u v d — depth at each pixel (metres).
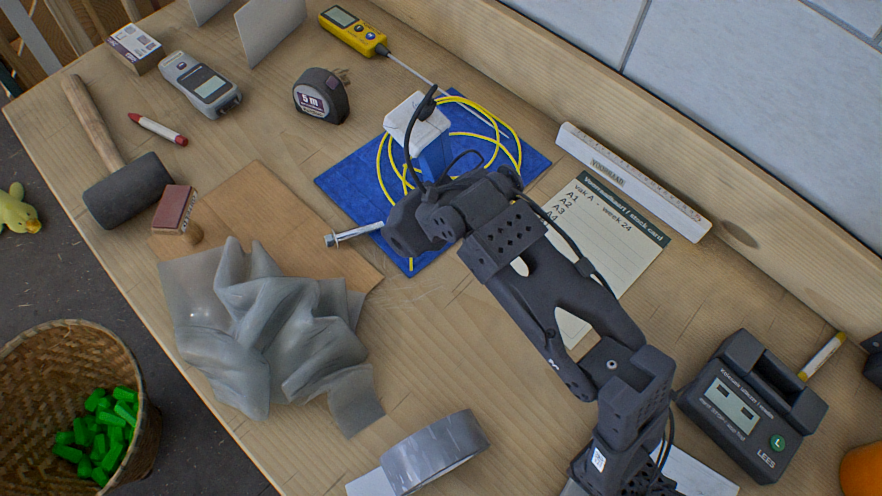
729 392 0.512
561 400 0.541
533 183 0.678
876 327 0.532
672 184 0.645
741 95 0.535
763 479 0.479
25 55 1.107
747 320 0.589
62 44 1.165
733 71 0.524
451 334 0.574
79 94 0.708
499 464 0.507
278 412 0.527
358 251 0.622
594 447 0.342
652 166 0.651
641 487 0.429
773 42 0.470
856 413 0.532
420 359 0.559
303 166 0.682
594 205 0.661
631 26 0.582
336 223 0.640
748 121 0.549
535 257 0.335
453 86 0.762
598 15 0.605
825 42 0.431
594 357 0.321
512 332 0.577
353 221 0.643
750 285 0.612
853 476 0.472
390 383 0.546
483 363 0.559
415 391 0.542
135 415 1.241
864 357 0.566
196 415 1.373
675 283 0.612
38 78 1.169
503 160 0.690
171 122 0.717
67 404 1.259
